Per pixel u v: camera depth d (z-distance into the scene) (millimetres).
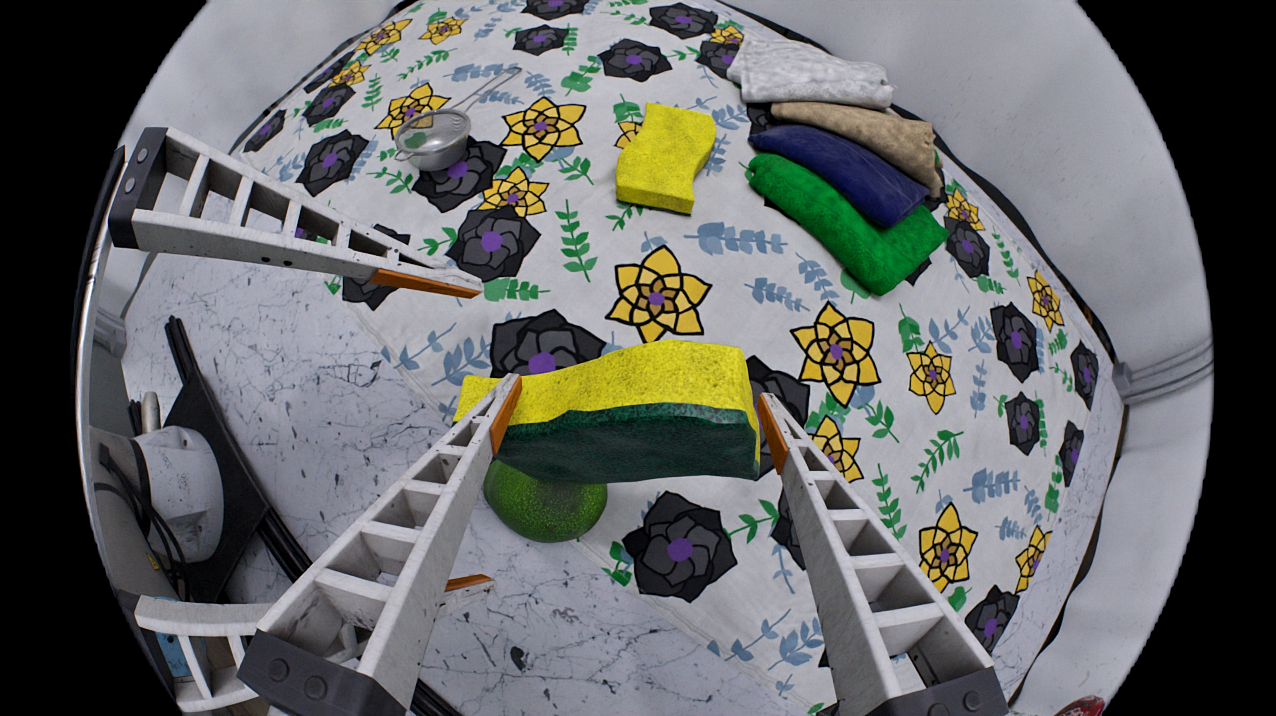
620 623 286
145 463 177
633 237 351
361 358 316
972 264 375
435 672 265
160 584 114
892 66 374
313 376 309
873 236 332
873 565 80
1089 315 1124
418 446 304
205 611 54
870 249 330
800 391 331
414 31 409
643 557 297
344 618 70
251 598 258
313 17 330
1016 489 324
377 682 51
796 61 365
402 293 329
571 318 333
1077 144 269
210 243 67
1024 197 386
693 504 308
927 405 336
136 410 265
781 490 313
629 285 341
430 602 75
